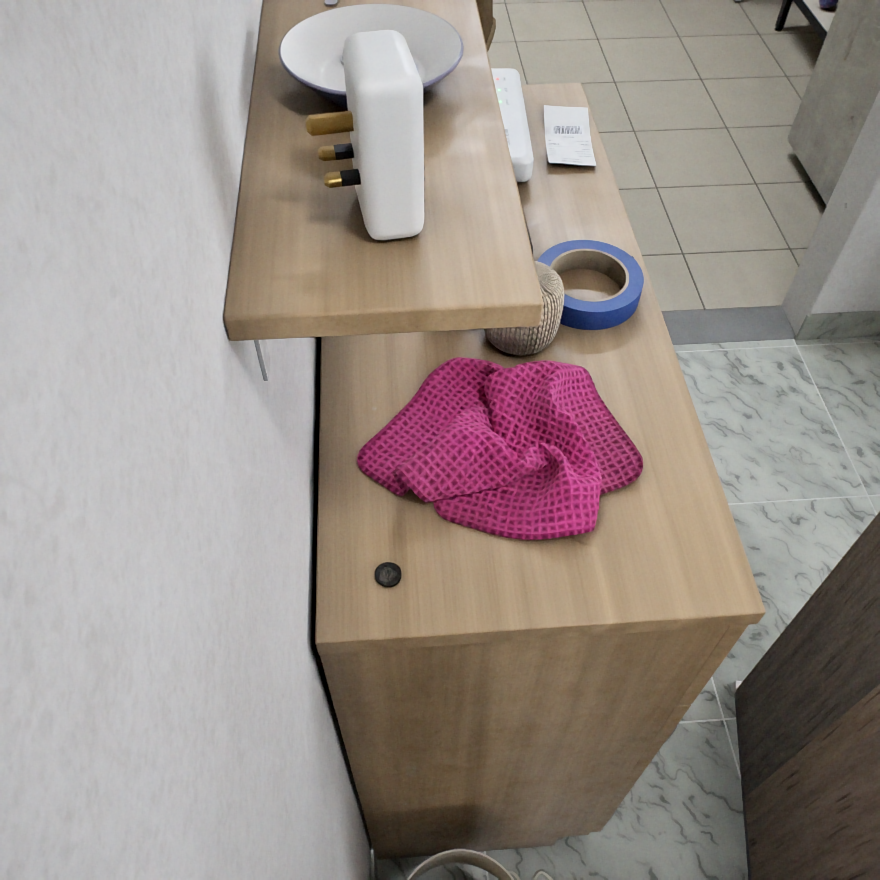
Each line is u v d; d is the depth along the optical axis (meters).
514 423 0.726
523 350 0.780
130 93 0.255
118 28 0.246
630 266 0.844
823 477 1.755
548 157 0.997
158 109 0.286
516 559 0.660
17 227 0.172
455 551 0.664
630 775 1.005
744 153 2.501
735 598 0.640
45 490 0.178
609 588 0.645
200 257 0.337
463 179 0.439
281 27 0.542
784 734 1.202
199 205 0.341
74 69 0.209
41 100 0.187
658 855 1.299
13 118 0.173
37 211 0.182
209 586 0.321
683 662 0.713
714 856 1.298
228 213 0.403
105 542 0.212
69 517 0.190
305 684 0.594
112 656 0.212
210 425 0.338
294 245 0.404
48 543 0.178
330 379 0.779
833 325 1.973
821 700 1.087
